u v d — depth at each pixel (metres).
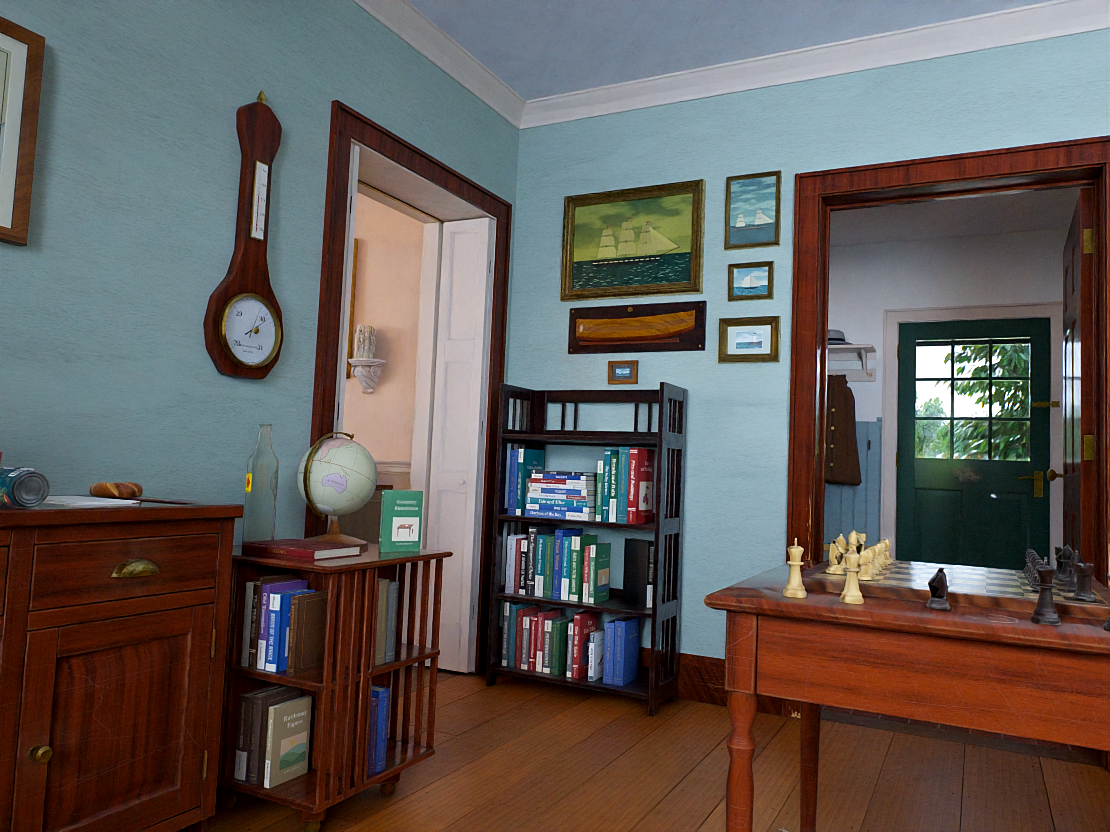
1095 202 2.873
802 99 3.243
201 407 2.281
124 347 2.075
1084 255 2.947
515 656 3.338
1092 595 1.083
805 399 3.129
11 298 1.832
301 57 2.607
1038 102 2.867
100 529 1.566
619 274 3.525
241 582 2.015
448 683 3.336
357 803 2.136
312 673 1.960
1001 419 5.322
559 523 3.237
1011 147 2.870
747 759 1.120
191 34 2.244
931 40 3.006
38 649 1.464
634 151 3.556
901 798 2.324
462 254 3.660
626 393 3.439
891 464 5.579
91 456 1.999
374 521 3.902
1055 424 5.165
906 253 5.659
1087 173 2.836
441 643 3.534
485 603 3.566
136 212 2.102
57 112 1.921
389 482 4.011
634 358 3.479
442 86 3.287
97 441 2.013
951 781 2.473
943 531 5.422
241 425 2.404
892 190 3.081
